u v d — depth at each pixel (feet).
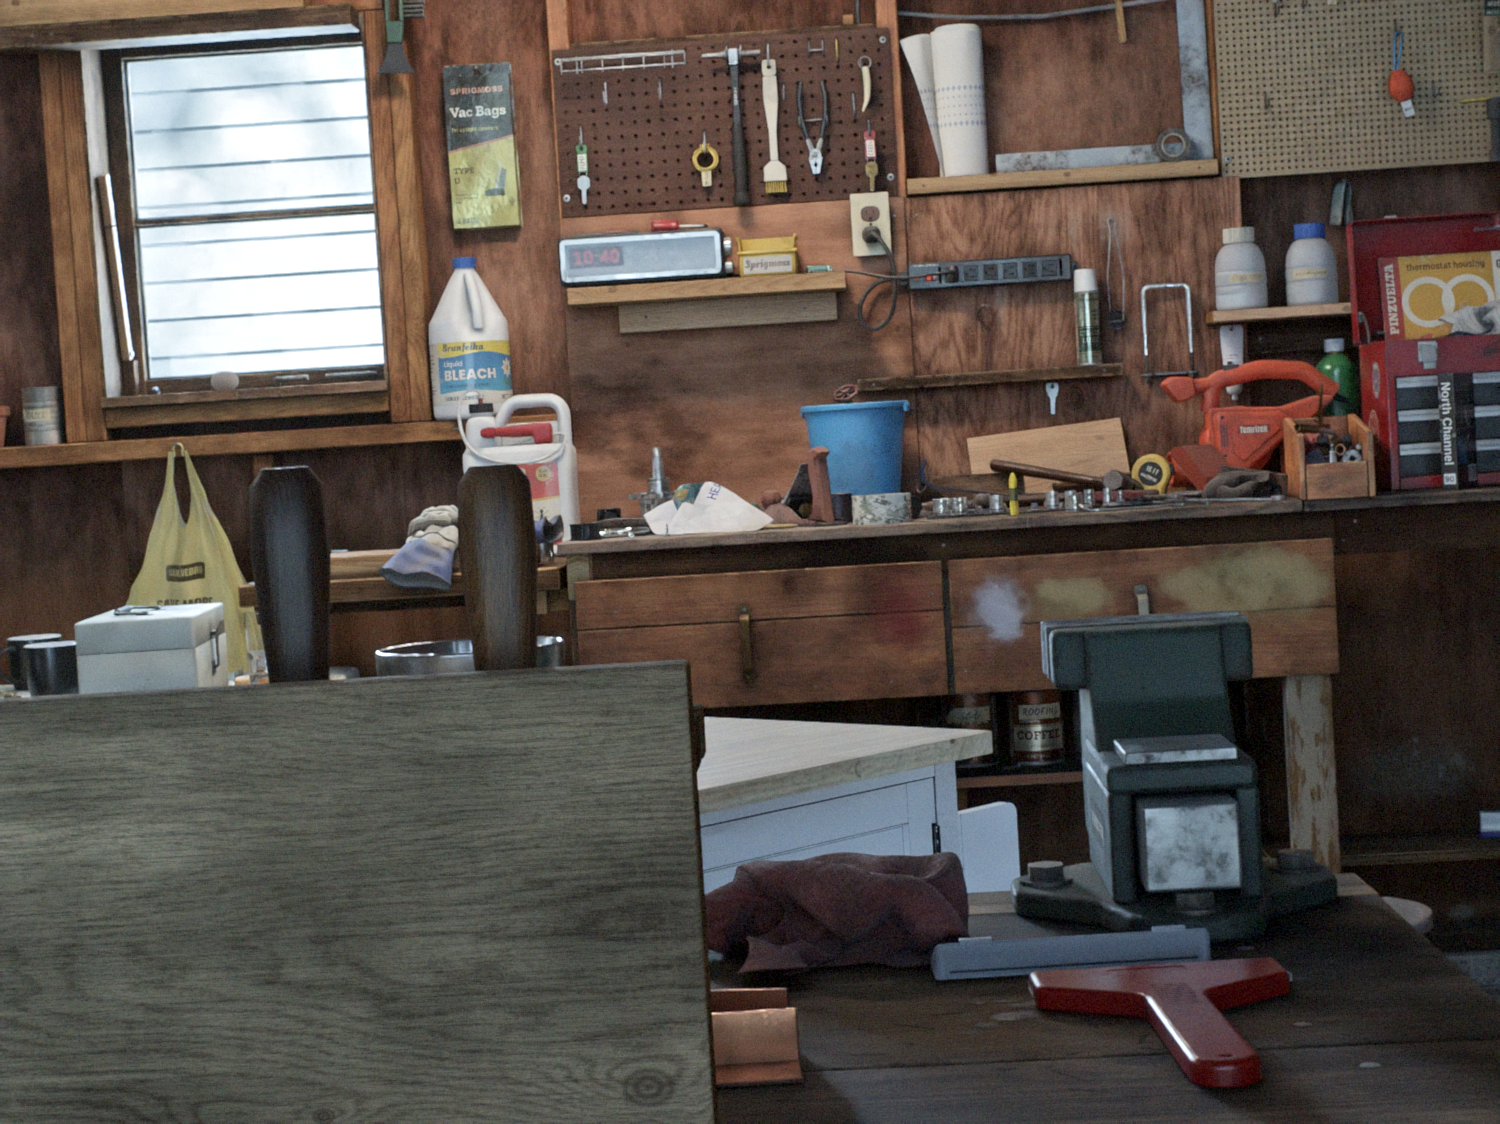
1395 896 15.989
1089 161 15.611
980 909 4.183
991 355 15.609
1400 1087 2.958
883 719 16.078
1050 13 15.746
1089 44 15.801
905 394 15.645
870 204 15.521
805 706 16.096
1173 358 15.559
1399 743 15.938
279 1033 2.745
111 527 16.240
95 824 2.742
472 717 2.717
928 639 13.810
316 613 2.864
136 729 2.735
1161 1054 3.185
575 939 2.725
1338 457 14.298
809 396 15.673
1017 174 15.509
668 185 15.655
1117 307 15.559
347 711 2.723
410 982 2.735
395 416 15.826
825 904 3.810
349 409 15.837
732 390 15.692
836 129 15.591
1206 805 3.828
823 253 15.623
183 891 2.742
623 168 15.662
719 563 13.906
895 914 3.817
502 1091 2.737
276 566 2.846
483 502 2.833
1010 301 15.587
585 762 2.714
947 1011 3.475
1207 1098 2.960
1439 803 15.946
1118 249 15.489
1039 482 15.433
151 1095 2.755
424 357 15.802
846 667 13.838
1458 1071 3.013
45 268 16.172
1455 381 13.748
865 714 16.082
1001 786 16.066
